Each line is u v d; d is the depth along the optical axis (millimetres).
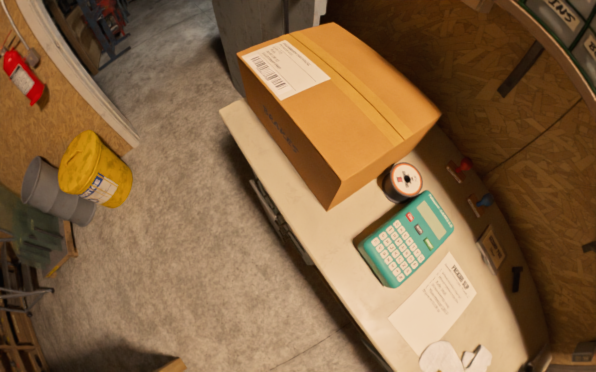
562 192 236
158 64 1936
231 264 1249
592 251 149
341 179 286
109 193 1178
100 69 2010
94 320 997
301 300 1183
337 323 1132
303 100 332
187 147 1533
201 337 1068
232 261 1255
